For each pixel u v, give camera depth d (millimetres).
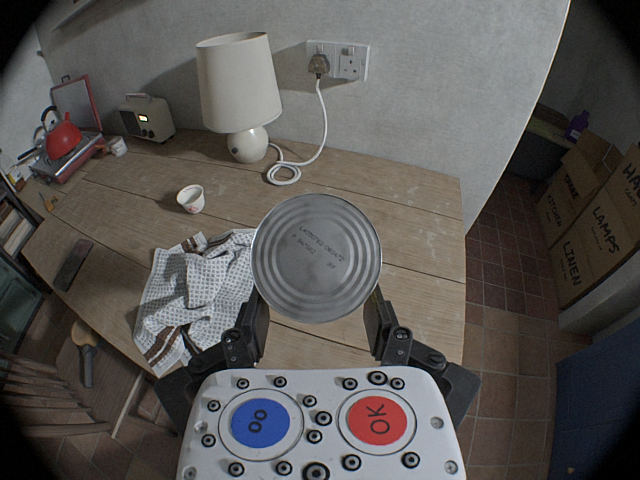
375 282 144
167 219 564
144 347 373
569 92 1462
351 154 726
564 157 1299
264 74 498
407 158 709
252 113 534
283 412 77
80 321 611
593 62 1101
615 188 824
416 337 408
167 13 511
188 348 382
